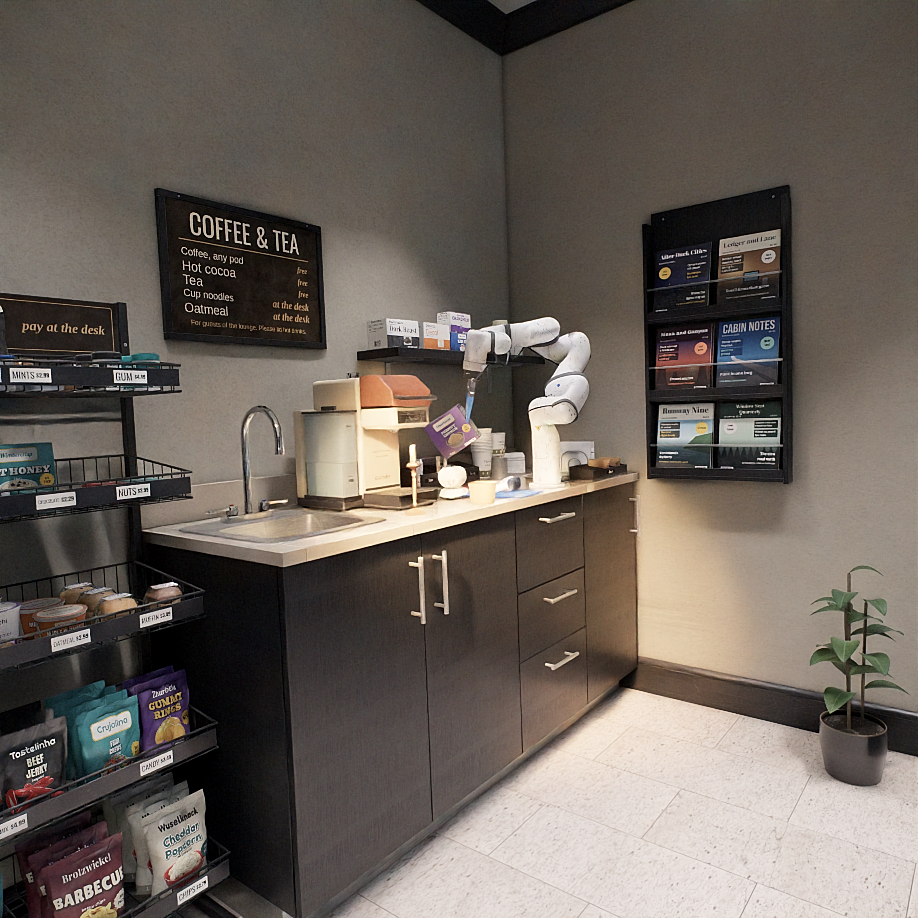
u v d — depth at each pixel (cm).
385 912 165.7
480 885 173.8
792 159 238.7
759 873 174.4
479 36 292.8
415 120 264.0
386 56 251.3
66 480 166.9
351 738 160.4
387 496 197.5
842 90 228.0
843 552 237.9
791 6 235.4
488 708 203.3
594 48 280.7
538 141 299.8
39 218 161.6
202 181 194.3
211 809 169.2
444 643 186.9
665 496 276.1
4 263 156.1
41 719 136.6
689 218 260.5
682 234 262.6
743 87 246.8
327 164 230.0
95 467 172.2
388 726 170.1
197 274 192.3
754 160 246.3
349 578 159.4
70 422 167.5
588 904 166.0
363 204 243.1
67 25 166.0
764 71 242.2
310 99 224.1
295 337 219.1
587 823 198.0
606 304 285.7
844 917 158.7
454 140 282.8
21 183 158.6
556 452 239.3
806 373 241.0
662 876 174.6
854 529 235.3
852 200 228.5
